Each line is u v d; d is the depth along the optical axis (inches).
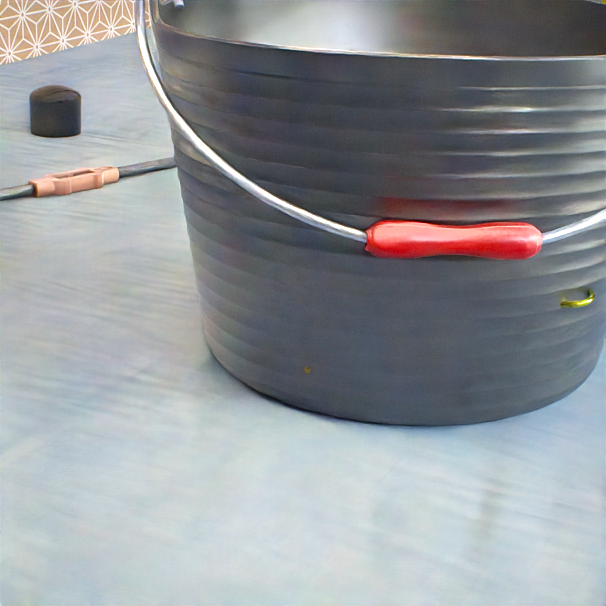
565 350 35.19
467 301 33.10
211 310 36.58
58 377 36.95
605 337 41.15
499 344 33.91
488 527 30.33
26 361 37.86
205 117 33.51
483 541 29.76
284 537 29.60
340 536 29.73
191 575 28.06
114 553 28.74
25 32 76.73
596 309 35.50
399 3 42.46
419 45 42.62
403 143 31.24
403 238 31.36
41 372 37.21
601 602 27.70
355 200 32.07
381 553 29.14
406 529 30.12
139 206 51.79
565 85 31.17
